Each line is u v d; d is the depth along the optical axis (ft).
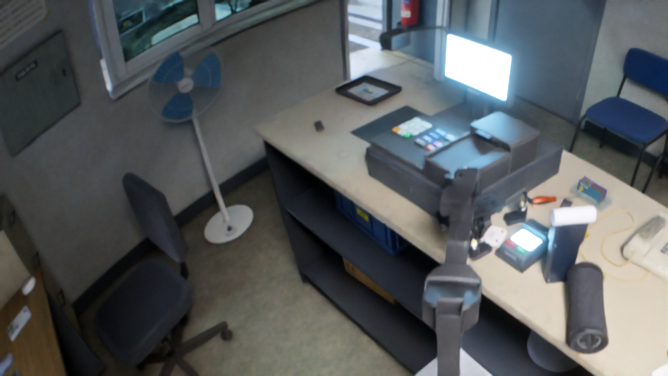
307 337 6.846
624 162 10.373
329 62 8.227
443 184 3.921
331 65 8.328
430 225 4.205
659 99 9.180
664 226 4.415
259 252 7.548
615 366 3.722
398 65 11.779
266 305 7.014
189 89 5.079
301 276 7.209
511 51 3.728
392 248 5.617
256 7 5.893
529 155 4.245
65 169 4.471
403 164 4.101
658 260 4.257
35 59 2.561
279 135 4.722
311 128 4.841
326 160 4.539
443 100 5.426
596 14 8.538
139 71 4.766
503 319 5.494
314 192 6.177
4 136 2.782
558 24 9.207
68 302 5.740
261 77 7.120
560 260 3.833
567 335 3.800
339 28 7.761
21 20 1.920
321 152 4.606
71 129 4.154
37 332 3.435
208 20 5.225
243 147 7.894
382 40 3.973
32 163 3.728
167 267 5.215
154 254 7.177
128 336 4.579
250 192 8.320
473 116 4.629
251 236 7.715
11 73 2.273
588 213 3.462
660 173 10.121
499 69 3.912
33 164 3.759
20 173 3.576
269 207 8.153
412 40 11.757
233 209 7.912
